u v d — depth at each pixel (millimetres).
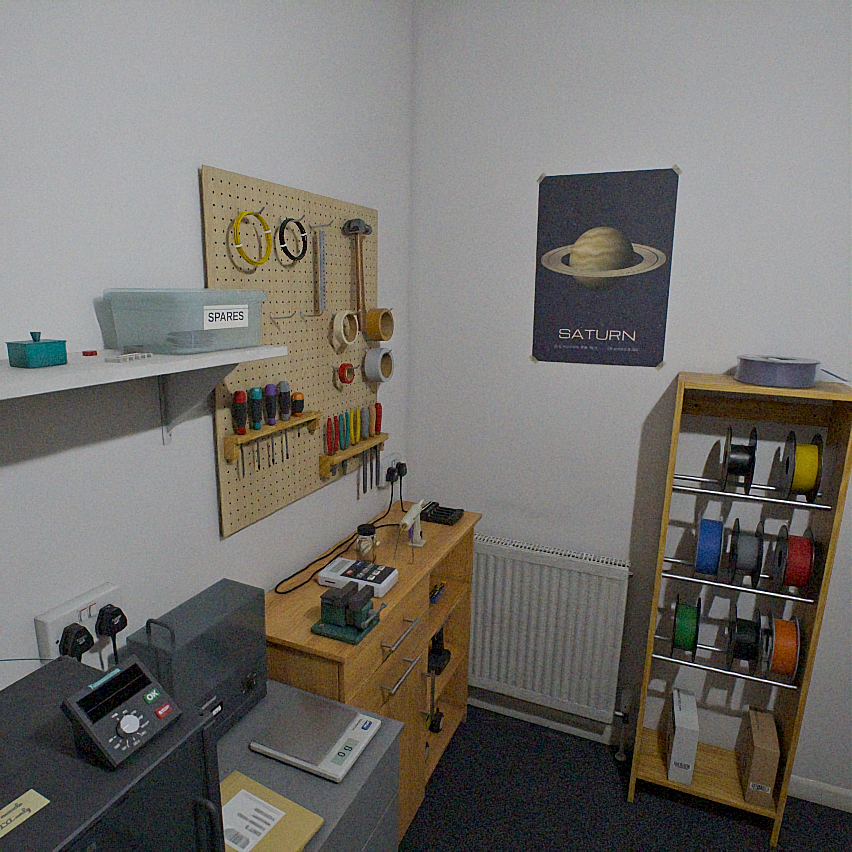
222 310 1041
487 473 2209
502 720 2337
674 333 1865
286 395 1482
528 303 2026
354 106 1718
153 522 1204
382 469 2075
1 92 853
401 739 1667
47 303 954
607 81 1797
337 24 1596
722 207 1745
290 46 1430
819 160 1630
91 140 991
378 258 1947
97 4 971
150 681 777
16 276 904
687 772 1879
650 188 1809
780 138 1655
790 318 1733
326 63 1571
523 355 2068
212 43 1207
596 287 1927
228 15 1237
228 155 1284
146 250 1118
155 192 1122
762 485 1774
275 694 1346
